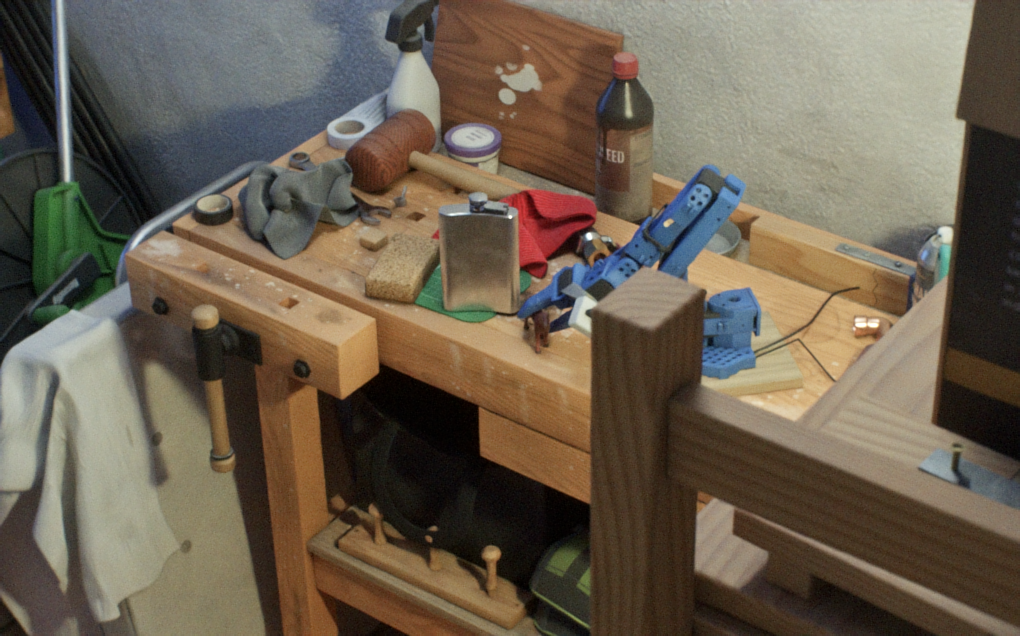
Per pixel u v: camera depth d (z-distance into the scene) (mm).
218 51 3347
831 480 907
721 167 2831
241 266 2687
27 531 2972
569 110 2889
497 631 2790
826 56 2640
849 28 2600
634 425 947
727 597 1047
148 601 2940
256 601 3119
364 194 2828
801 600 1033
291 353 2600
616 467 968
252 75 3324
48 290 3102
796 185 2768
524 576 2836
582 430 2479
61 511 2845
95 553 2828
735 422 930
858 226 2738
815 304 2589
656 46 2802
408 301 2599
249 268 2683
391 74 3129
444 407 3107
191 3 3330
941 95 2566
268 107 3336
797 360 2492
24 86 3627
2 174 3129
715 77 2767
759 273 2649
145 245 2733
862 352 2455
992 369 1080
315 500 2937
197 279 2664
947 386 1104
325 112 3261
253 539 3088
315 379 2595
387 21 3083
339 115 3243
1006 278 1049
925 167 2627
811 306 2585
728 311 2433
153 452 2893
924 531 888
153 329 2849
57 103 3184
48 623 3060
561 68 2880
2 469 2774
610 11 2821
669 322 923
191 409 2935
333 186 2793
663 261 2408
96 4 3477
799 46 2660
